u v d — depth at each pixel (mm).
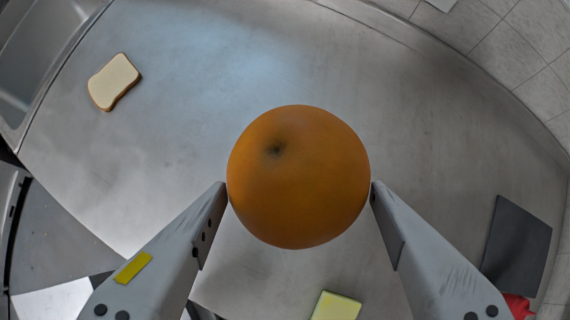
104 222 428
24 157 443
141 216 436
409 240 85
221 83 497
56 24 742
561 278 372
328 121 115
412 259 78
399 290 425
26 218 1226
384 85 512
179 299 75
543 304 396
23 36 595
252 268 427
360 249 441
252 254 432
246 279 422
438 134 495
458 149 490
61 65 496
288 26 533
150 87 490
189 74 499
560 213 470
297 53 518
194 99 487
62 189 435
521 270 424
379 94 507
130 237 426
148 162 457
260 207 107
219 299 412
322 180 103
